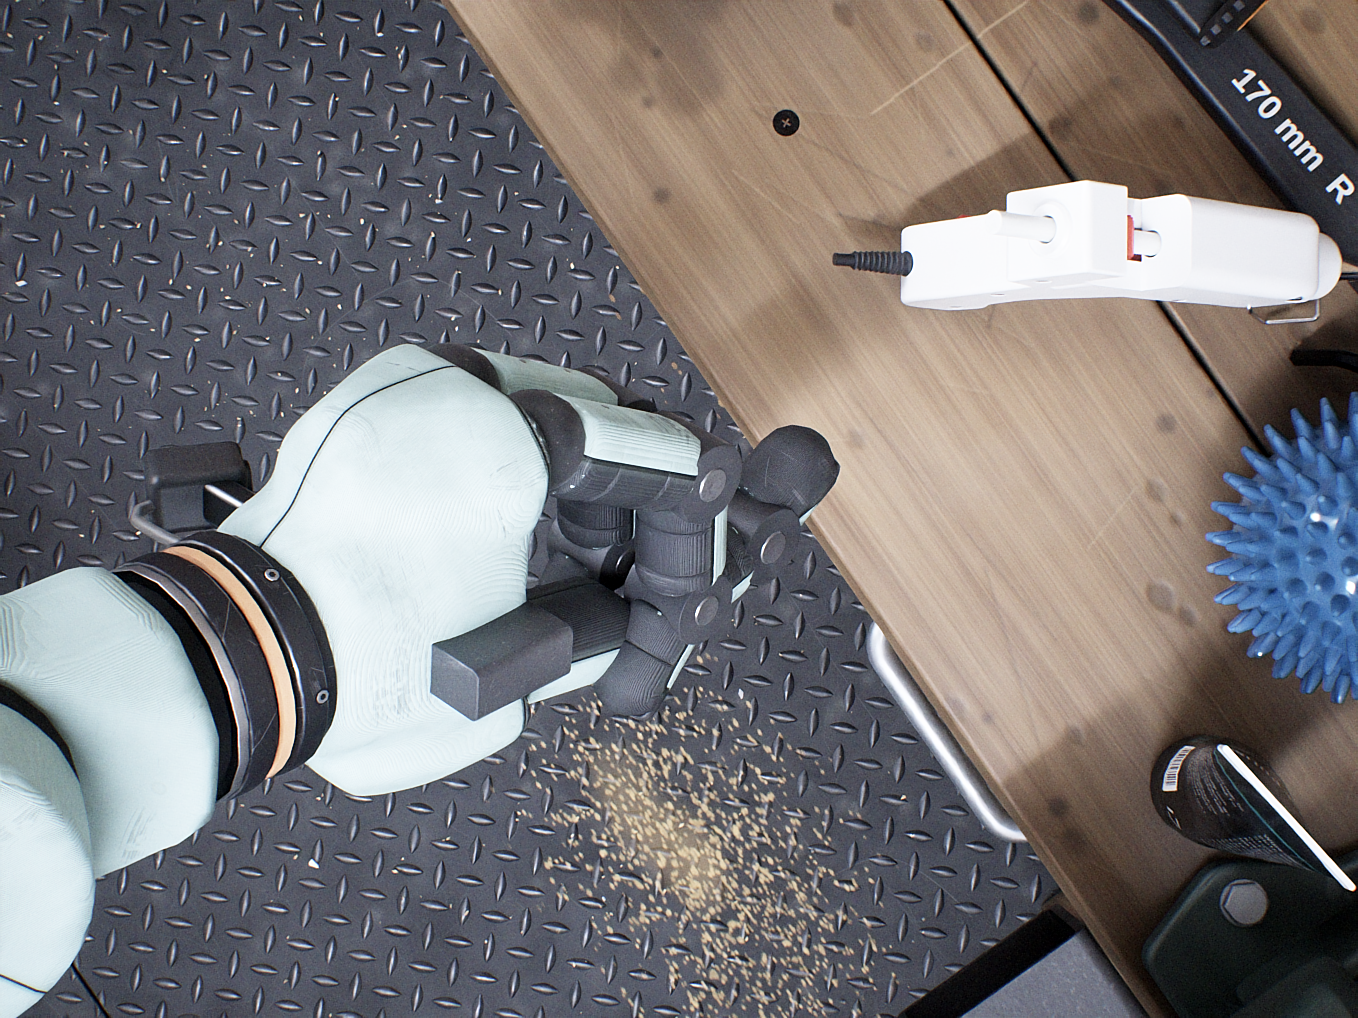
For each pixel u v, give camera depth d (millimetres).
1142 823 864
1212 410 869
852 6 874
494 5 874
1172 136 873
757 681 1764
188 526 674
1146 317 870
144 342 1772
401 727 617
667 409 1771
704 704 1763
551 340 1773
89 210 1776
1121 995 728
